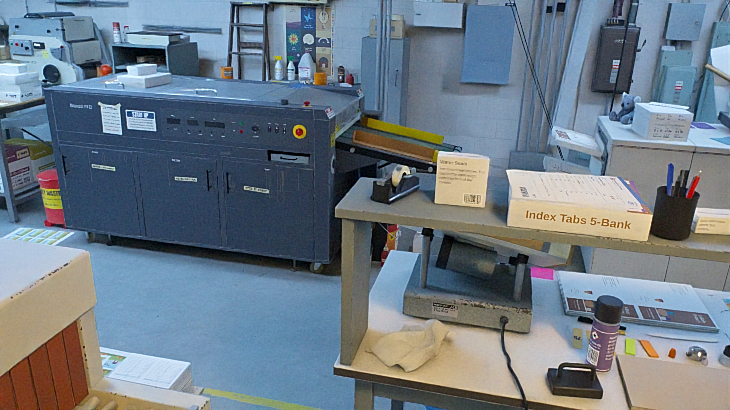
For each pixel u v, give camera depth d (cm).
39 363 126.7
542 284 198.4
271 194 376.9
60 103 391.8
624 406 140.9
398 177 144.5
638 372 151.5
